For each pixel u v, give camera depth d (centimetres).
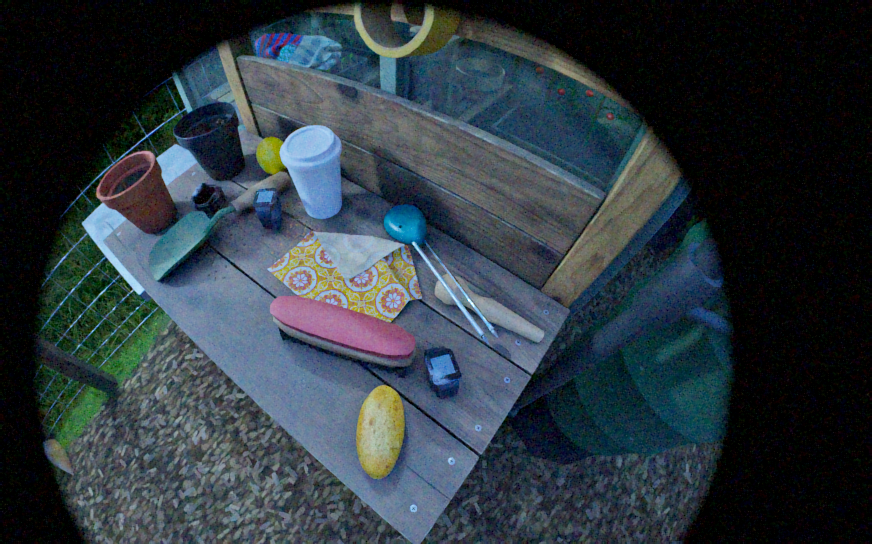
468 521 109.3
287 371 41.9
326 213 50.7
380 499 35.8
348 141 49.2
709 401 42.6
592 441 80.0
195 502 112.9
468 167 38.6
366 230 50.8
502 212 40.7
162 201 48.7
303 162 41.0
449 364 35.7
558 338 135.3
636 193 26.8
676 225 137.5
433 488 36.1
